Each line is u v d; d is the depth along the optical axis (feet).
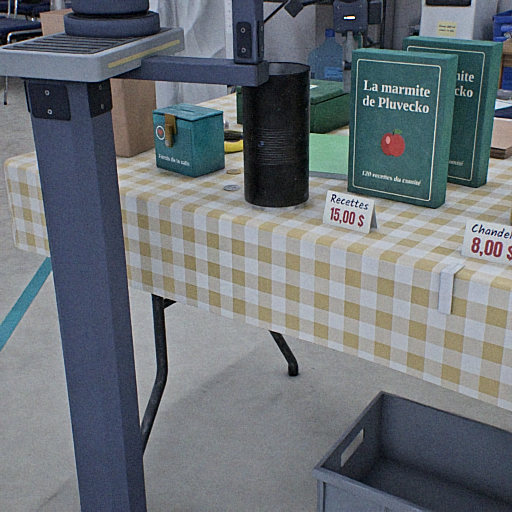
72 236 3.575
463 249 3.346
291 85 3.658
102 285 3.675
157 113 4.453
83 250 3.584
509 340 3.136
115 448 4.023
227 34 19.189
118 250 3.733
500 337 3.154
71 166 3.434
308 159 3.897
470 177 4.126
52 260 3.706
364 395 6.765
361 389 6.849
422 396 6.741
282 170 3.804
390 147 3.899
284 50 18.626
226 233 3.852
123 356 3.910
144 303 8.440
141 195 4.158
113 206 3.641
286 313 3.784
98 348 3.782
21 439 6.330
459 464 5.641
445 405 6.618
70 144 3.393
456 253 3.370
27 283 8.969
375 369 7.139
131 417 4.076
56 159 3.447
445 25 14.729
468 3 14.341
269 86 3.649
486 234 3.291
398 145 3.869
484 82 3.924
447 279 3.191
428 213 3.814
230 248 3.867
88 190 3.487
